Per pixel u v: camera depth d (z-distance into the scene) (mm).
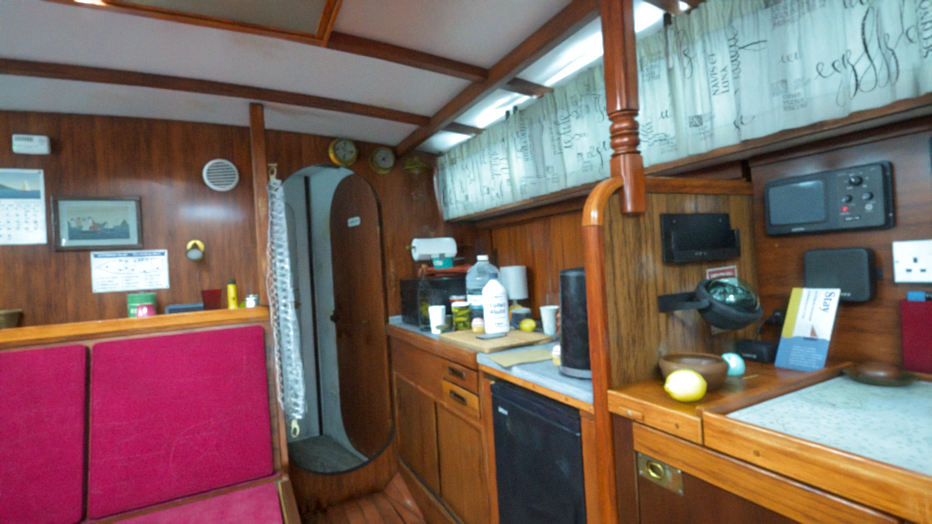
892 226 985
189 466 1589
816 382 943
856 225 1023
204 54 1452
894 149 983
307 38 1257
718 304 955
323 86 1726
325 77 1648
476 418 1590
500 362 1377
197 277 2059
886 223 985
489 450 1521
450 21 1284
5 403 1434
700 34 1118
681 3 1117
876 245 1019
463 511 1794
